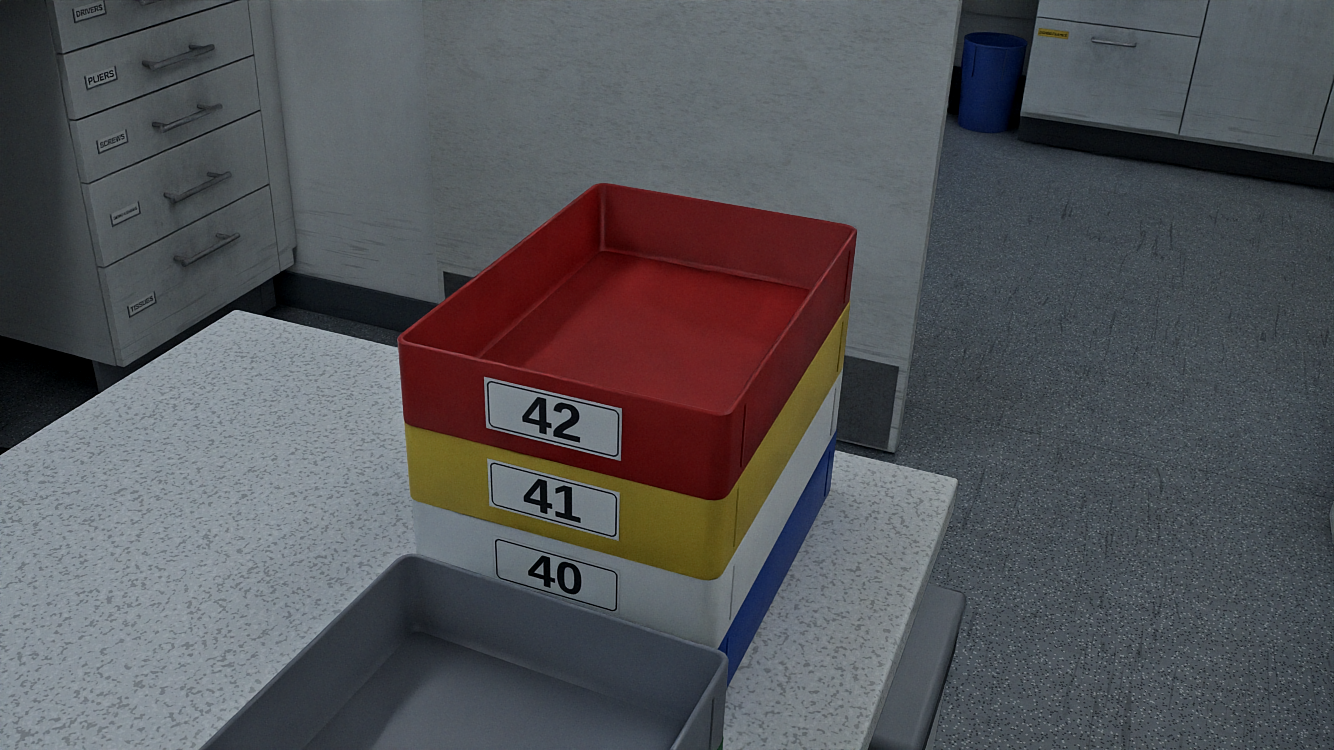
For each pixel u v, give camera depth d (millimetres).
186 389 921
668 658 562
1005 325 2997
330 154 2734
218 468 831
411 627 619
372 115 2646
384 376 947
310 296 2928
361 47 2581
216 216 2604
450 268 2681
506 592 586
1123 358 2867
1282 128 3835
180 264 2533
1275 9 3697
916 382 2738
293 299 2953
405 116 2615
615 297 747
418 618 620
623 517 593
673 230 786
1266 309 3124
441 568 598
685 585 599
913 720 1067
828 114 2211
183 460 838
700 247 784
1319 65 3718
